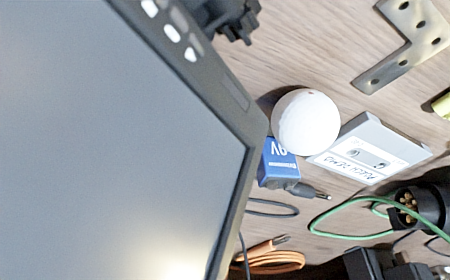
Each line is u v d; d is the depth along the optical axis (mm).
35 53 72
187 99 114
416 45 192
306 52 193
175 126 109
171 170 108
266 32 179
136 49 95
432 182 329
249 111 142
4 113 67
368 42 192
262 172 220
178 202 111
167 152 106
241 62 194
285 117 196
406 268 464
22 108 70
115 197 90
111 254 90
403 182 347
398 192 346
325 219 410
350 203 363
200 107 120
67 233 79
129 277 95
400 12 173
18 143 70
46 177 75
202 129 121
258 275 598
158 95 103
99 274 87
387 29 186
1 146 67
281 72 204
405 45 195
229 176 136
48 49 74
